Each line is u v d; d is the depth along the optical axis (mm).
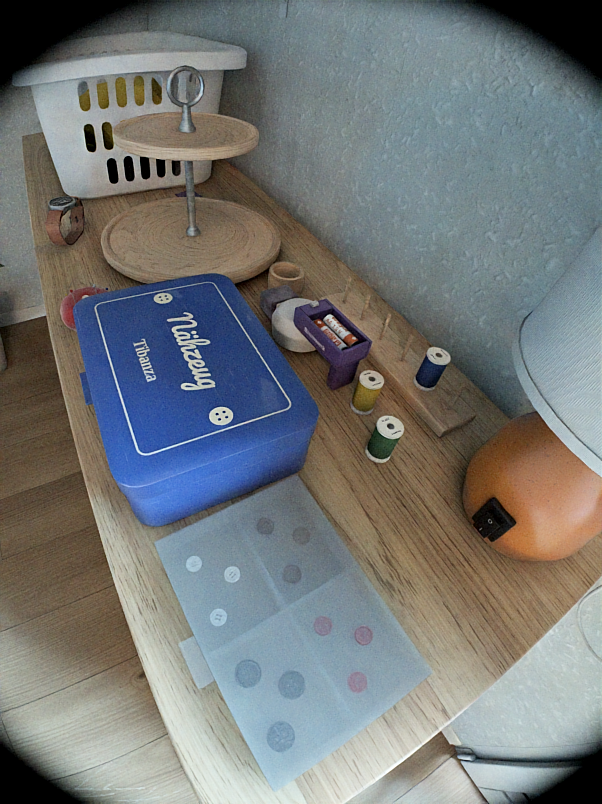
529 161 332
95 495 312
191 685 238
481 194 388
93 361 304
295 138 628
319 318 413
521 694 577
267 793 204
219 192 713
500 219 380
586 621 433
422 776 790
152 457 257
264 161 738
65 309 403
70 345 415
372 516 333
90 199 645
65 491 1126
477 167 380
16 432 1227
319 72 520
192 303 366
